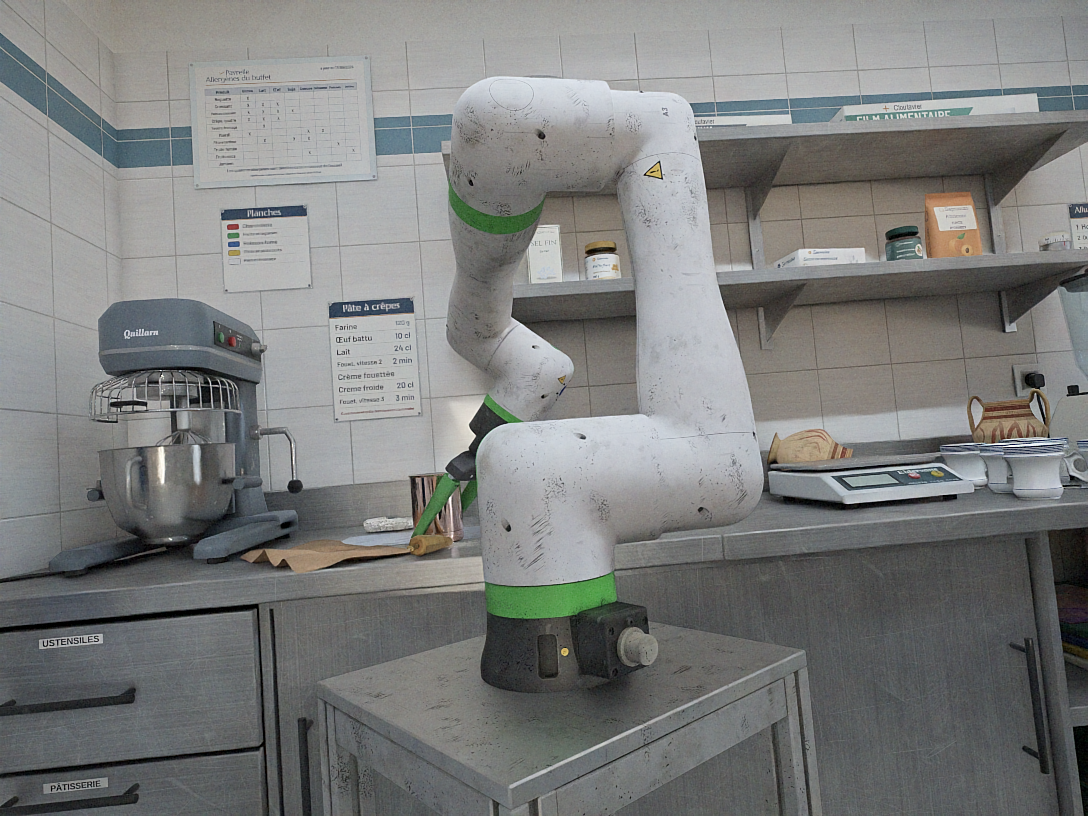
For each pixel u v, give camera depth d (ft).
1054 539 5.904
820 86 6.071
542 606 2.130
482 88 2.461
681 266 2.497
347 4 5.858
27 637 3.150
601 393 5.751
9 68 4.419
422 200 5.775
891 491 3.959
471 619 3.366
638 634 2.029
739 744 3.467
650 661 2.012
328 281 5.677
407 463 5.610
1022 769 3.548
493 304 3.421
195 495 3.951
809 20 6.109
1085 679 3.892
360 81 5.795
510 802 1.511
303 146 5.725
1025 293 5.775
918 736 3.526
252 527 4.297
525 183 2.605
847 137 5.071
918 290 5.654
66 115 4.991
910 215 6.036
